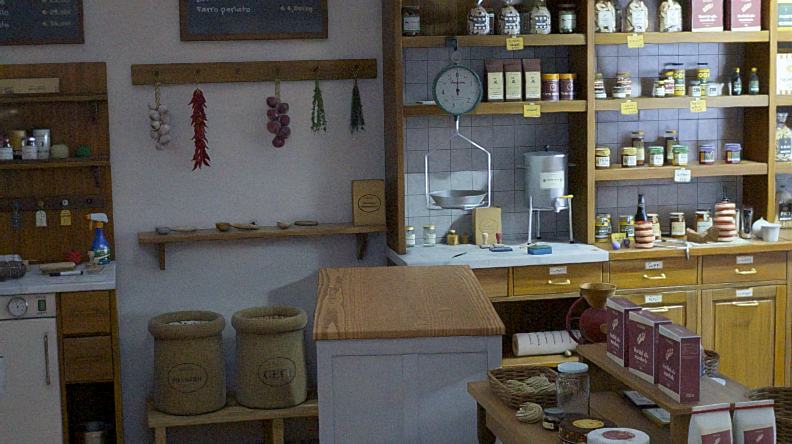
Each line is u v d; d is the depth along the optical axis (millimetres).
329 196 6036
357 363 4334
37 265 5750
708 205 6408
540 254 5771
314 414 5665
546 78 5939
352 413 4355
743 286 6000
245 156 5935
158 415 5636
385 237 6113
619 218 6122
